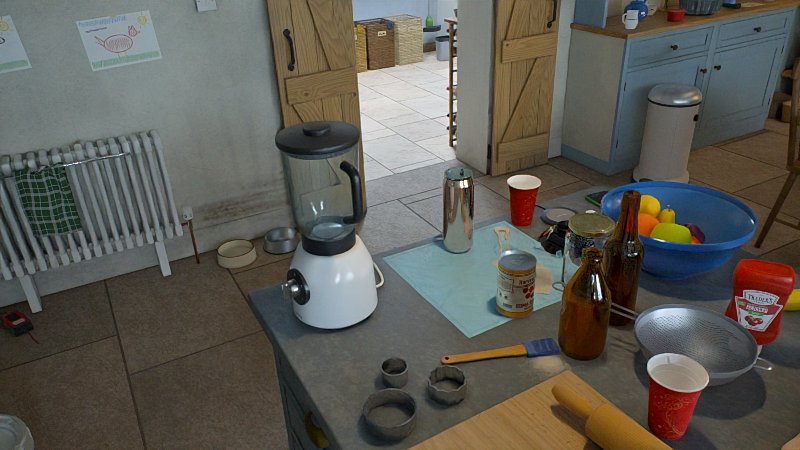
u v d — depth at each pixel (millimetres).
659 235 1232
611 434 853
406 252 1435
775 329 1038
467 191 1346
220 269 3191
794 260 3036
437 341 1147
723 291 1249
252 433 2200
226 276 3129
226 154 3206
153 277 3152
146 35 2808
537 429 925
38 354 2650
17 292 2982
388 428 930
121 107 2881
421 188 3959
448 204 1367
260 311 1256
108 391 2428
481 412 961
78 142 2855
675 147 3638
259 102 3178
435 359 1103
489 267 1362
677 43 3806
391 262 1399
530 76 3827
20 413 2348
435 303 1252
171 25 2843
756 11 4000
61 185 2661
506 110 3880
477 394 1022
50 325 2829
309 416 1174
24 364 2597
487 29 3691
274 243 3283
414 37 6763
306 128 1065
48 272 3012
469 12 3805
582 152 4144
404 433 943
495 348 1122
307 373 1085
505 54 3681
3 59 2597
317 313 1167
